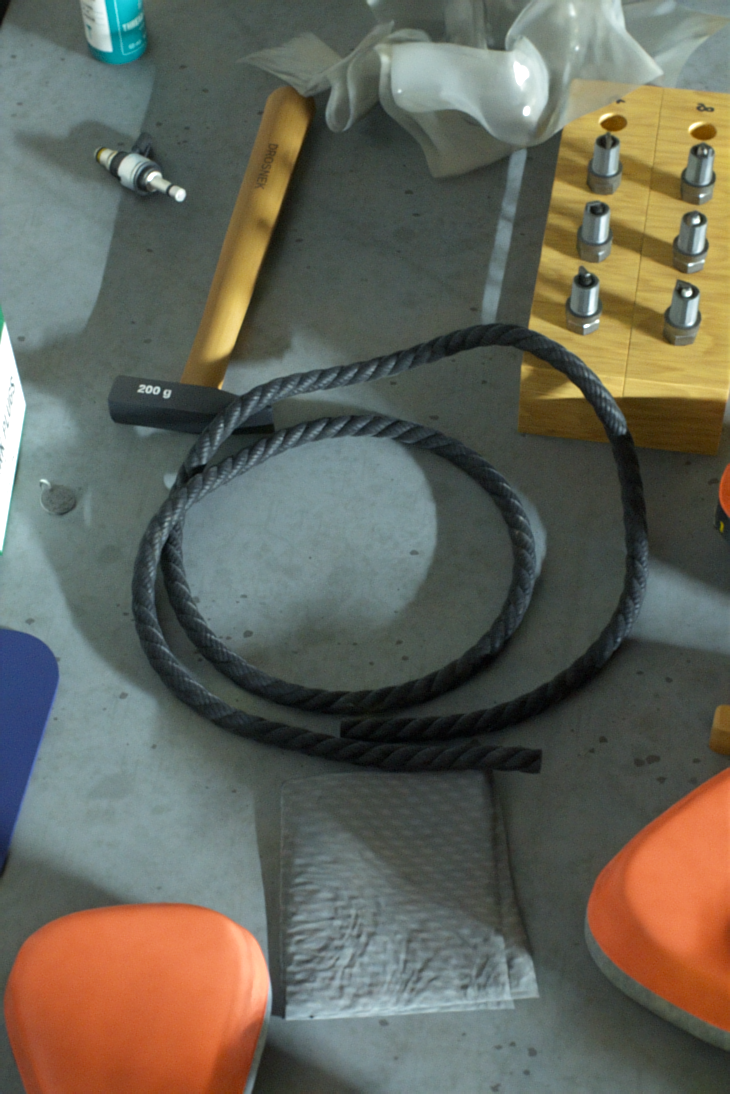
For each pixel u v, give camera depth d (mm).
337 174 1151
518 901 866
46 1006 780
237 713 915
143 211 1136
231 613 963
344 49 1219
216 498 1007
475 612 960
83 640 956
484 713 913
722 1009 790
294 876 871
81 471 1020
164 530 970
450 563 978
